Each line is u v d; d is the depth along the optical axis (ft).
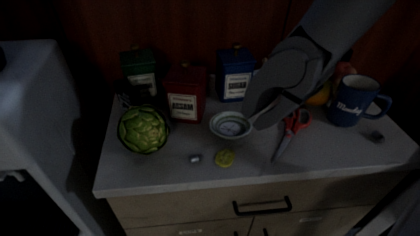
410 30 2.297
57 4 1.848
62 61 1.838
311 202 1.852
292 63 0.886
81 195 1.958
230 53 1.836
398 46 2.408
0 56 1.428
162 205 1.660
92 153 2.274
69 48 2.105
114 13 1.933
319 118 1.846
